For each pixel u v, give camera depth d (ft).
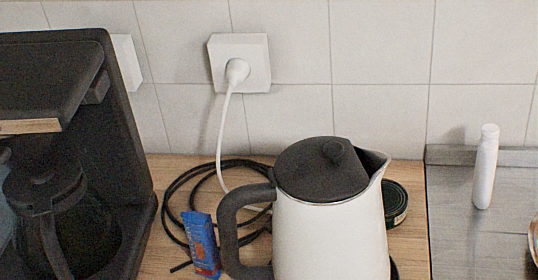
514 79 3.024
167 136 3.600
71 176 2.607
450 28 2.915
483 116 3.177
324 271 2.343
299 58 3.140
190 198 3.300
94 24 3.215
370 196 2.265
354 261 2.336
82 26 3.234
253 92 3.313
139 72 3.330
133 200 3.057
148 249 3.052
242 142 3.537
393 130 3.318
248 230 3.089
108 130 2.794
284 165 2.329
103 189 3.021
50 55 2.450
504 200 3.095
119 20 3.176
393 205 2.997
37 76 2.325
